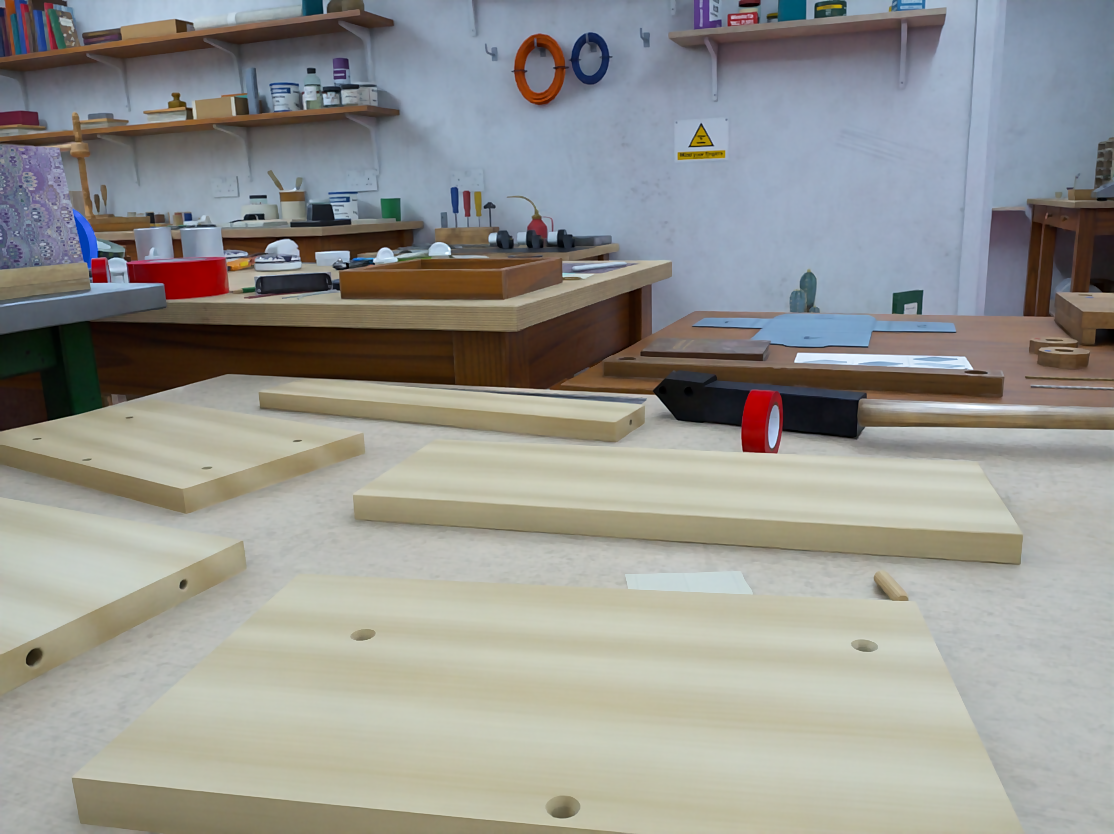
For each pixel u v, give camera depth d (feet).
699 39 9.866
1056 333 4.104
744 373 3.190
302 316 3.557
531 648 1.225
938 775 0.929
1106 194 13.123
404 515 1.890
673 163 10.683
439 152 11.732
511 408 2.661
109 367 4.158
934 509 1.710
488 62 11.213
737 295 10.773
